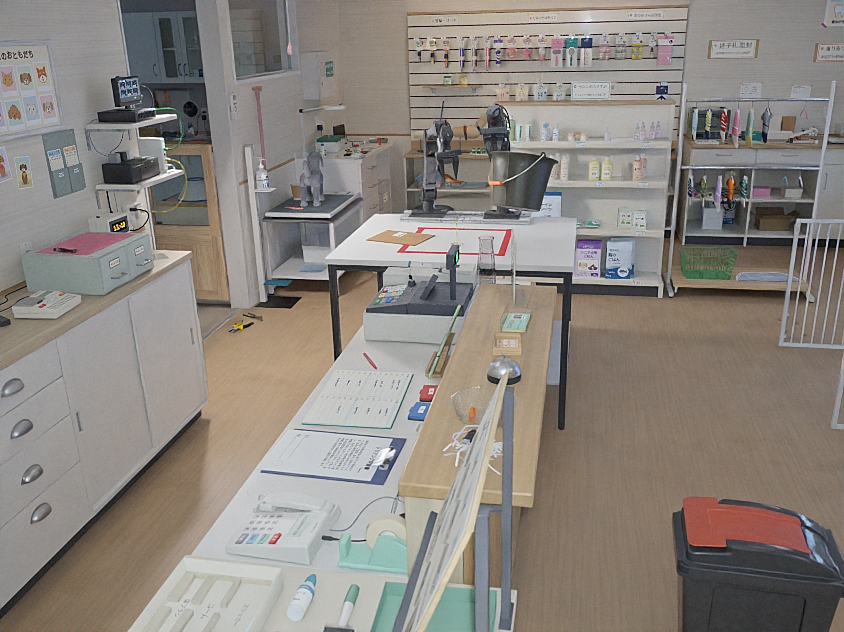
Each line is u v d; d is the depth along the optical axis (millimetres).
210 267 5322
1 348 2540
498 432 1629
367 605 1440
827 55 6479
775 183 6893
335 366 2565
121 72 3809
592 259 5448
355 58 7214
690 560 2087
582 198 5521
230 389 4202
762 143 6335
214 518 3089
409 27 7010
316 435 2124
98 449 3030
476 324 2222
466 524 911
